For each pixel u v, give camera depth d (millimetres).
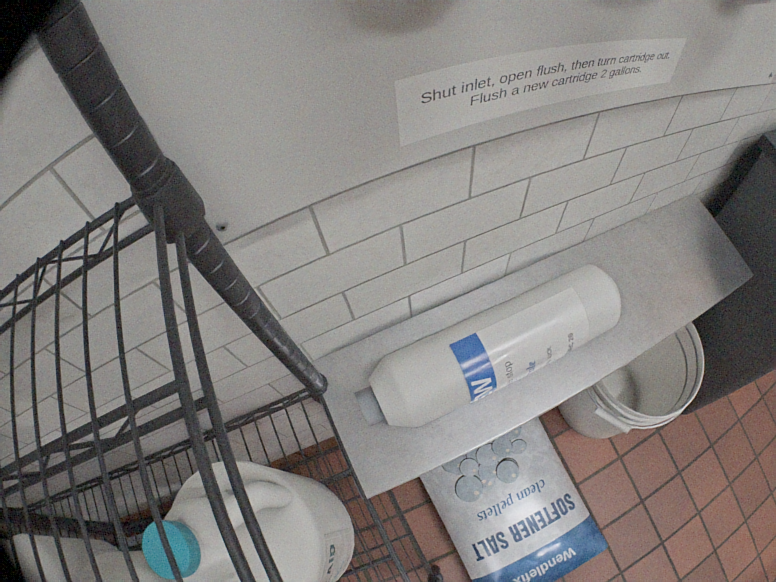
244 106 211
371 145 287
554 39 260
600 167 484
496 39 244
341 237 390
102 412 426
